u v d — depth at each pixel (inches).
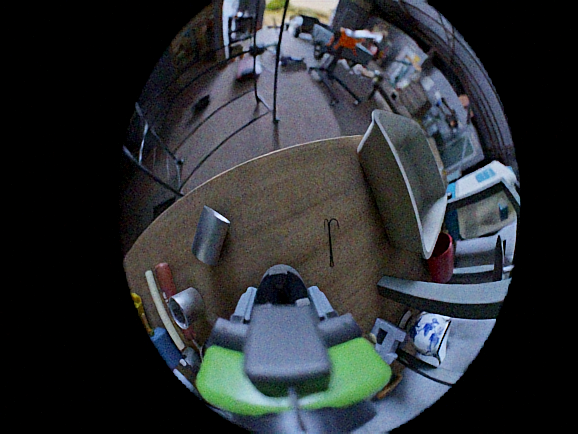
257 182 5.45
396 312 6.44
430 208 8.24
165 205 21.46
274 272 3.80
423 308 3.06
